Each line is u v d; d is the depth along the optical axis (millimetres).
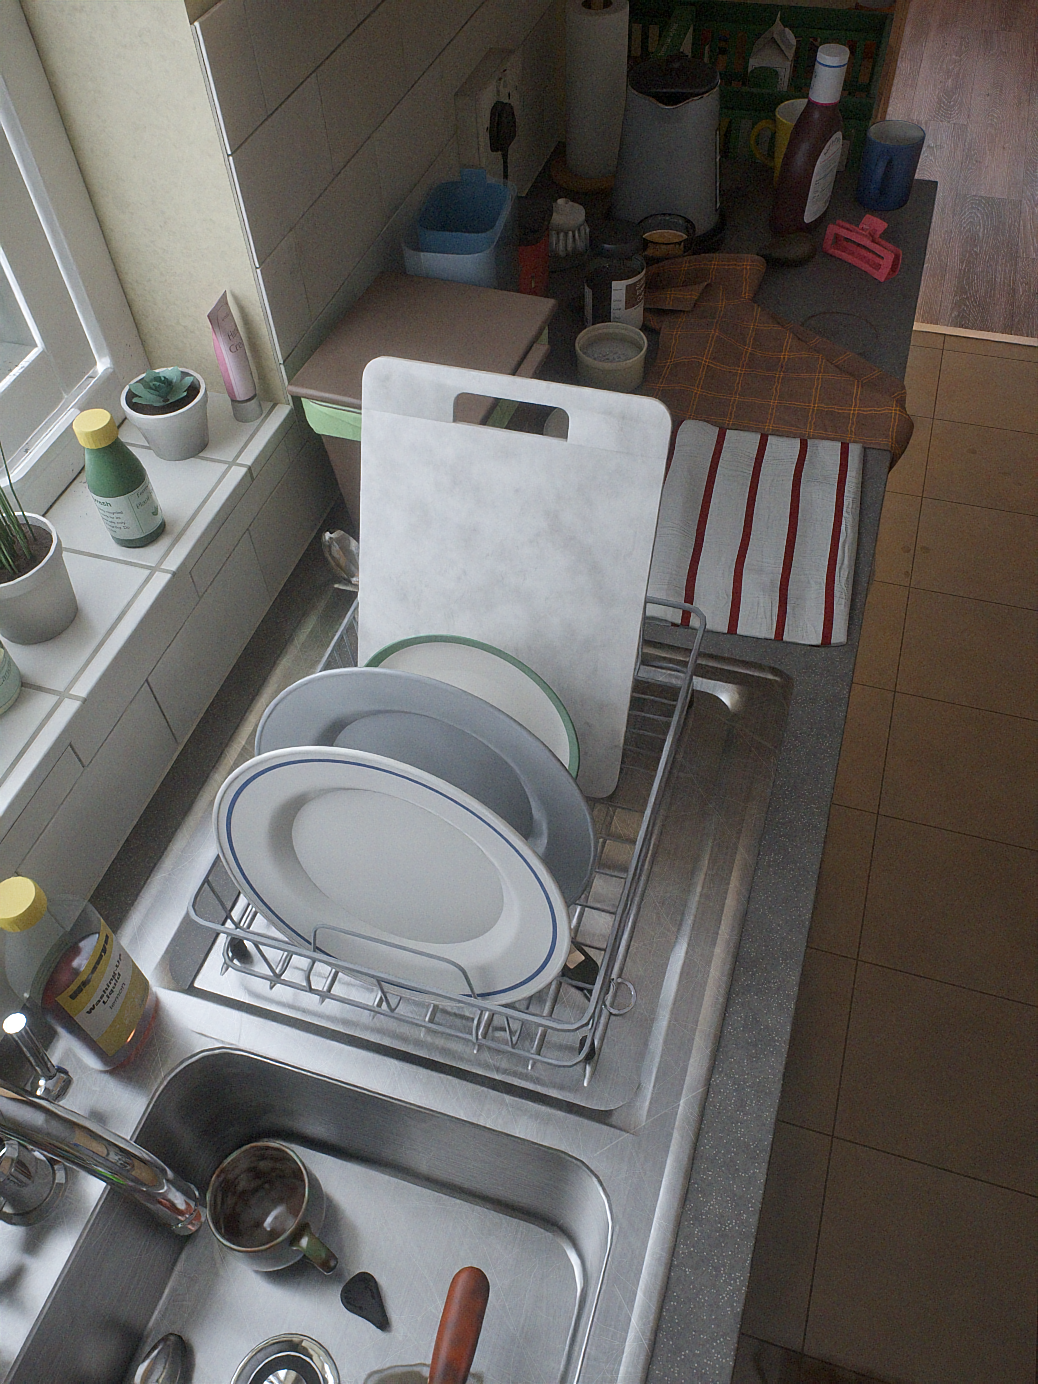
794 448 1271
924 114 3739
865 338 1413
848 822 2018
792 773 1001
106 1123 827
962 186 3429
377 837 757
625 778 1009
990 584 2373
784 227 1541
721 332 1390
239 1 879
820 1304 1535
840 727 1030
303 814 766
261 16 913
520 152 1620
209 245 992
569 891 813
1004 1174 1631
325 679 742
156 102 898
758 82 1763
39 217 961
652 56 1802
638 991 881
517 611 876
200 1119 907
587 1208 834
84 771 907
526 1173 855
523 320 1094
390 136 1194
